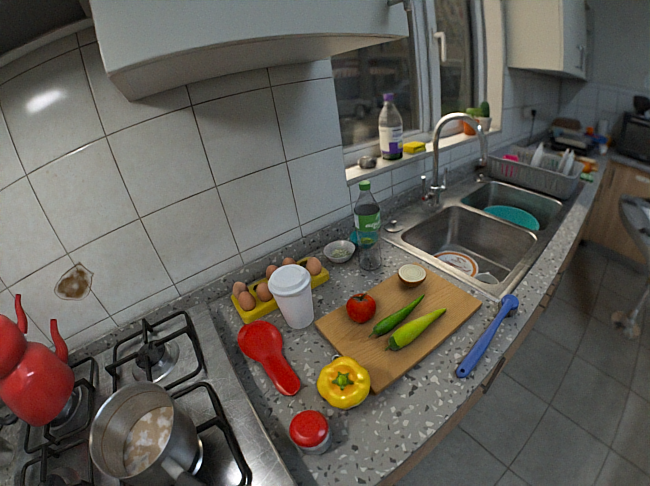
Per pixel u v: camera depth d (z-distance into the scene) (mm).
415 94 1052
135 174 507
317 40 349
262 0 249
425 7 838
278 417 433
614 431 720
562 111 1885
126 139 467
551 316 1412
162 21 206
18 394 272
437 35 893
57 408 332
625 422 721
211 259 693
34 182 377
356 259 796
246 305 633
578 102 1705
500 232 856
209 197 627
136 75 258
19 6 148
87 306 535
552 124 1776
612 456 636
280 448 384
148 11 192
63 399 350
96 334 570
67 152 402
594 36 1261
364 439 380
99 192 473
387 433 381
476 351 452
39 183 385
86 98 384
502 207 1074
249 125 609
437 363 472
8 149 318
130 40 197
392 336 497
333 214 867
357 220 668
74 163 419
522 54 1027
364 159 914
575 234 700
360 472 335
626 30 983
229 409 394
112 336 589
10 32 182
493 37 1065
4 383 262
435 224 970
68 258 474
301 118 674
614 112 1444
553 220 785
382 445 366
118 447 283
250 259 762
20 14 164
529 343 1310
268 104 611
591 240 1738
